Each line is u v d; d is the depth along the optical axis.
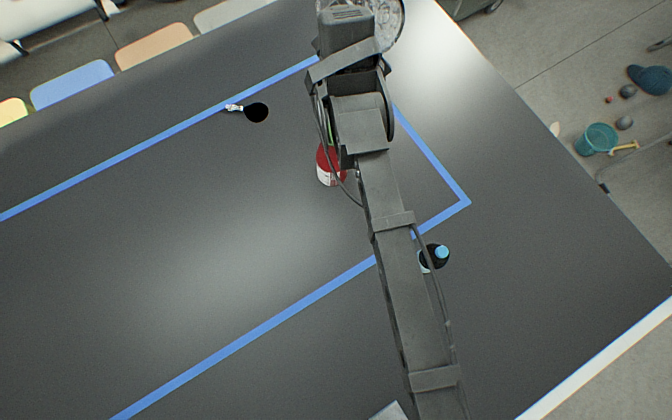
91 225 0.846
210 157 0.903
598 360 0.780
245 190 0.878
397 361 0.770
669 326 1.626
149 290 0.804
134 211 0.858
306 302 0.802
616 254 0.847
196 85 0.964
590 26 2.125
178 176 0.886
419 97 0.965
